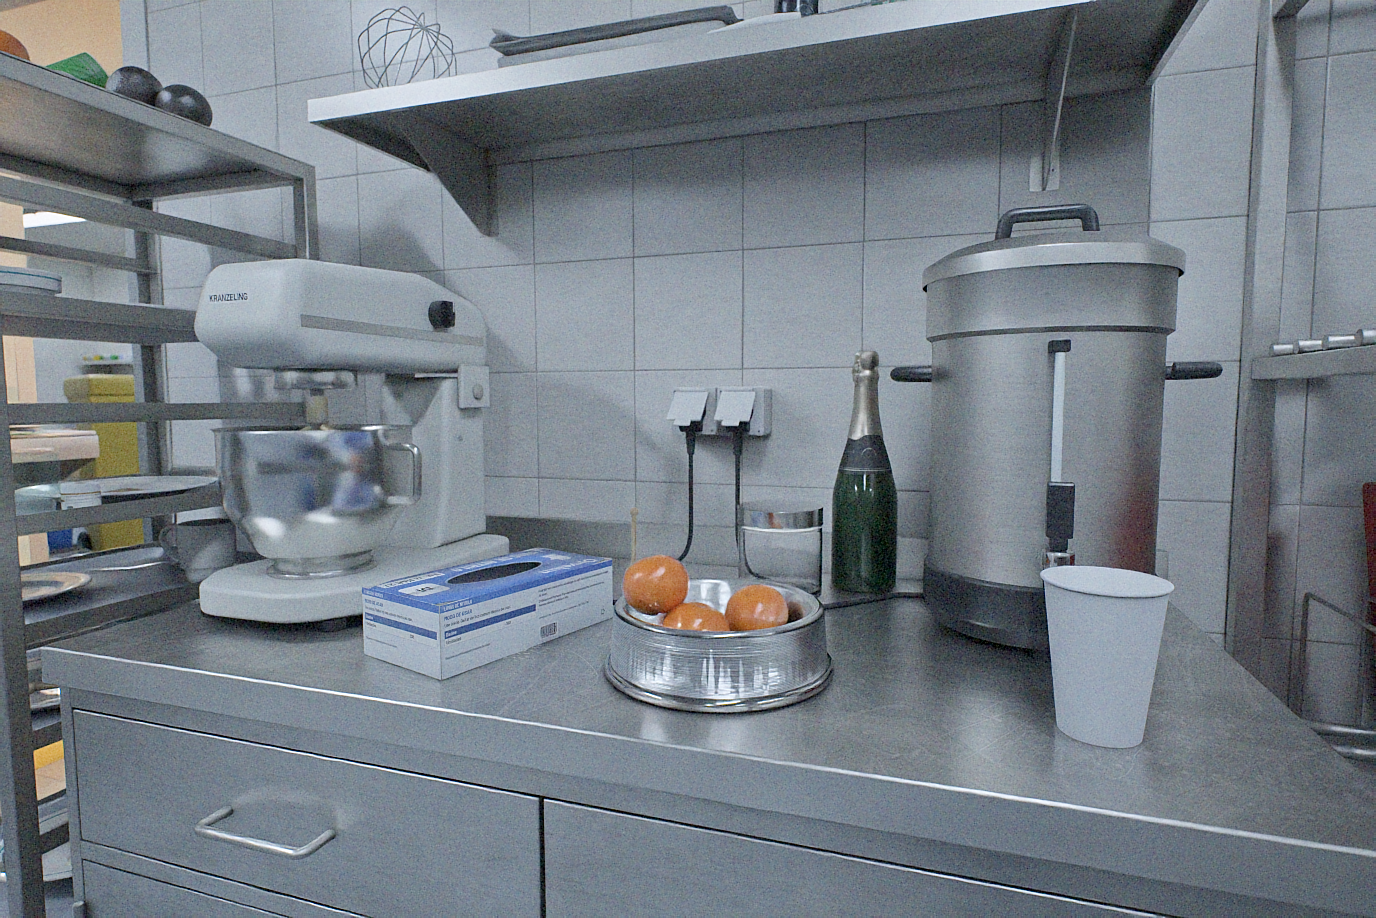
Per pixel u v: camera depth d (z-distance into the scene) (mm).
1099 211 977
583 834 608
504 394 1284
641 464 1212
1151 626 536
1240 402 928
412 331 982
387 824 673
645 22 958
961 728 585
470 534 1137
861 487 979
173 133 1011
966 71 962
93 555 1294
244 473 830
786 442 1133
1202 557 969
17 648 852
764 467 1146
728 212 1135
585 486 1247
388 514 913
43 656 786
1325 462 919
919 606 927
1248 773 514
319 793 696
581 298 1224
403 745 642
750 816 560
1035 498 718
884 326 1074
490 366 1288
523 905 632
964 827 496
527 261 1250
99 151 1154
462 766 642
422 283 1004
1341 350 699
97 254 1290
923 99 1032
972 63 939
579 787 606
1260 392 902
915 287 1057
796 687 636
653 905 592
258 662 736
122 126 1049
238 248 1141
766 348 1132
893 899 530
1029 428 716
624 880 599
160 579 1191
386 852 676
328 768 690
